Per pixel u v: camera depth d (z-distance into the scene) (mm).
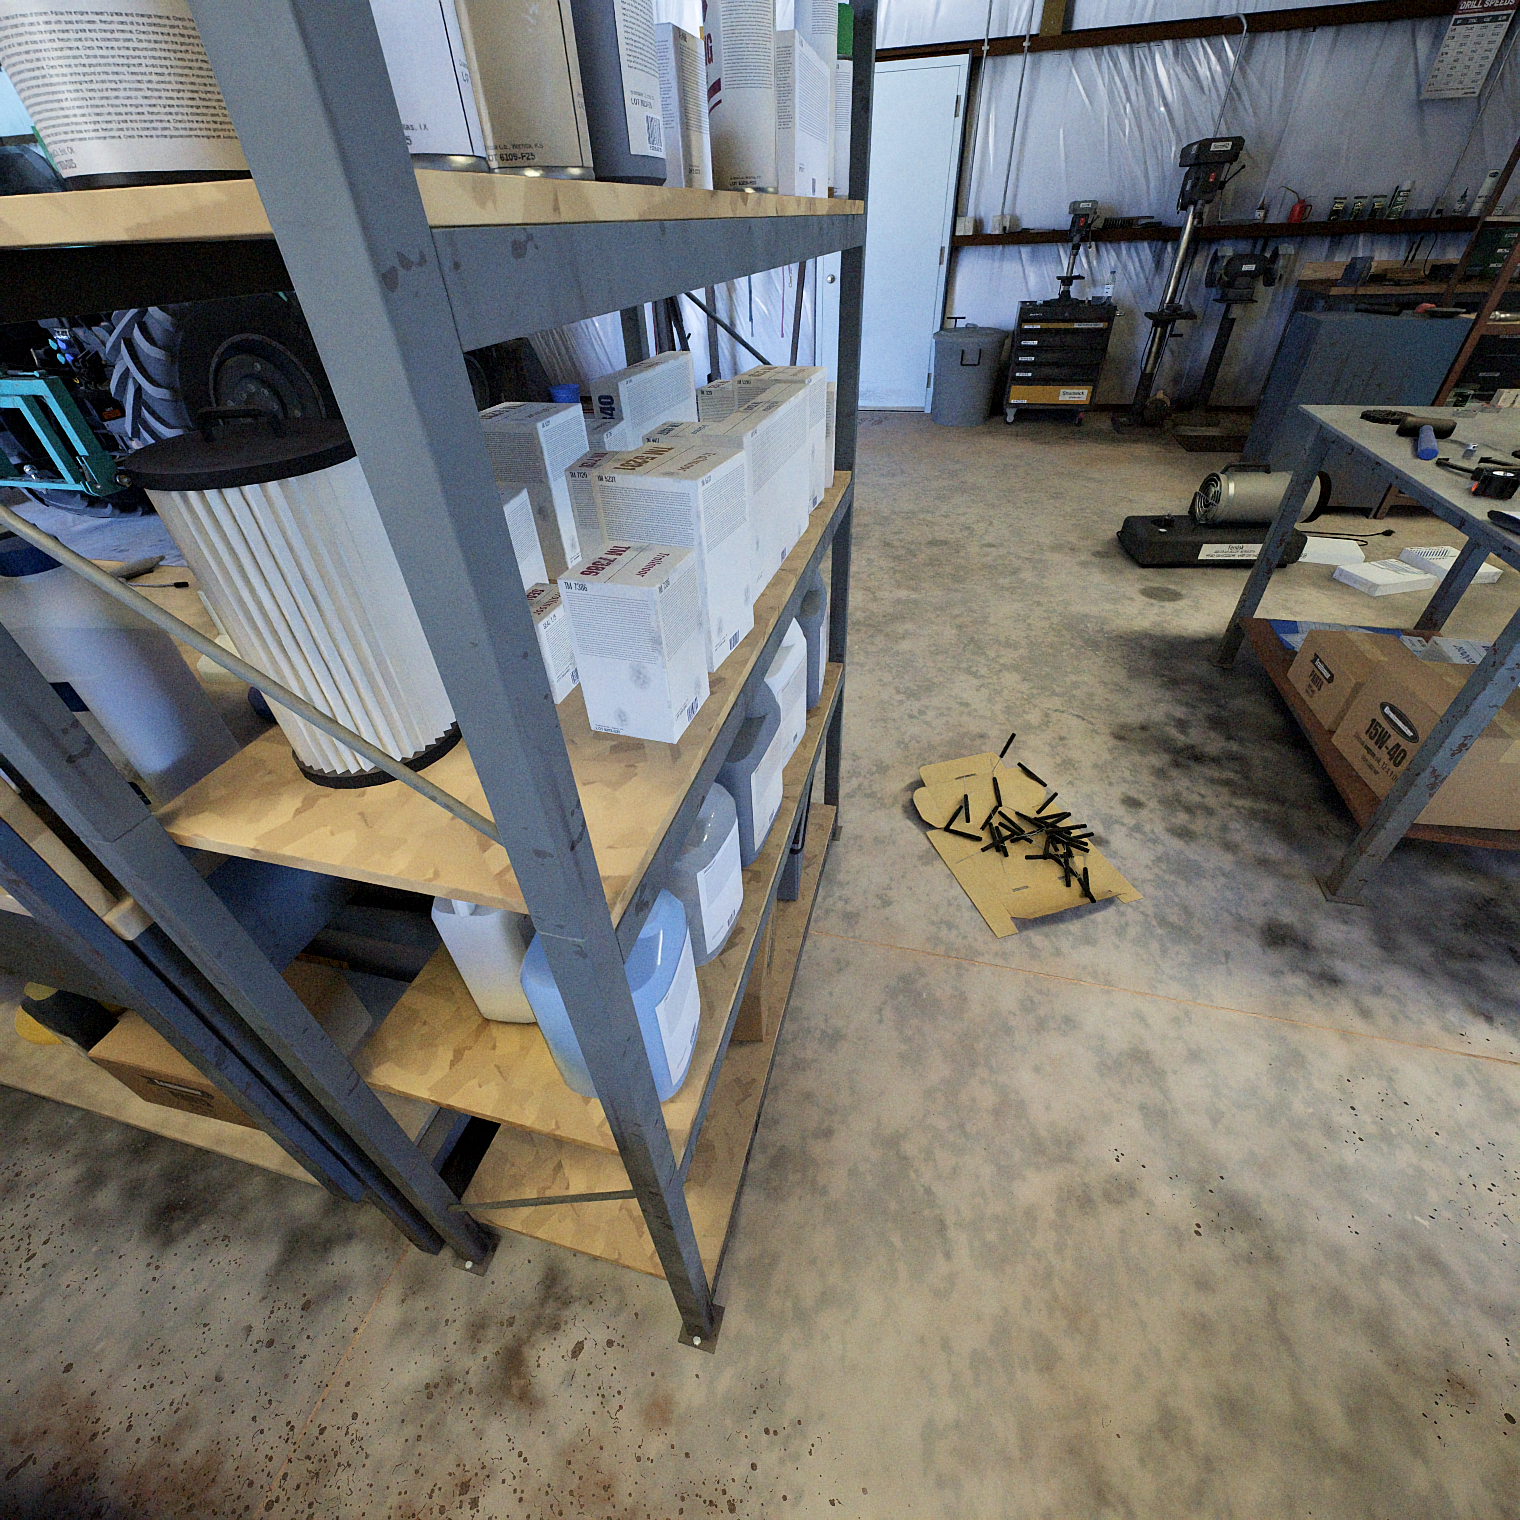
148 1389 1048
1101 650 2688
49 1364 1076
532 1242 1183
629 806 578
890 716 2385
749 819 1025
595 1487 950
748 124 645
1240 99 4567
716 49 620
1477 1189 1196
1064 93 4753
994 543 3588
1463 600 2910
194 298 567
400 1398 1030
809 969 1593
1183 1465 947
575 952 457
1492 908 1661
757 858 1105
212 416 487
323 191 215
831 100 895
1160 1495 926
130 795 543
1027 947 1620
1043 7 4548
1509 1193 1190
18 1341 1100
